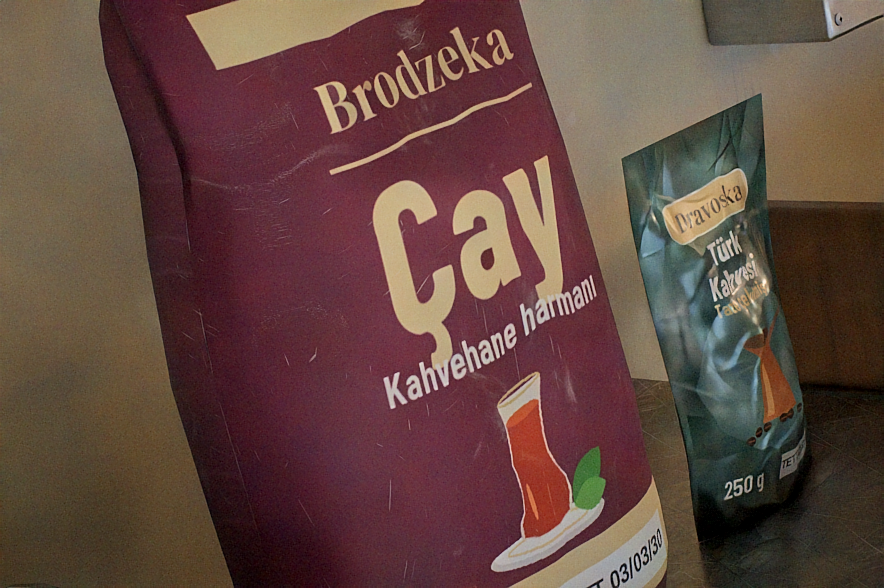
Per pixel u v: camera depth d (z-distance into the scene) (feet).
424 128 2.694
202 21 2.531
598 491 2.900
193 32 2.523
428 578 2.703
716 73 4.427
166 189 2.614
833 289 4.099
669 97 4.316
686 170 3.315
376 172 2.622
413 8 2.755
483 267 2.746
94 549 3.314
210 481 2.745
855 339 4.105
